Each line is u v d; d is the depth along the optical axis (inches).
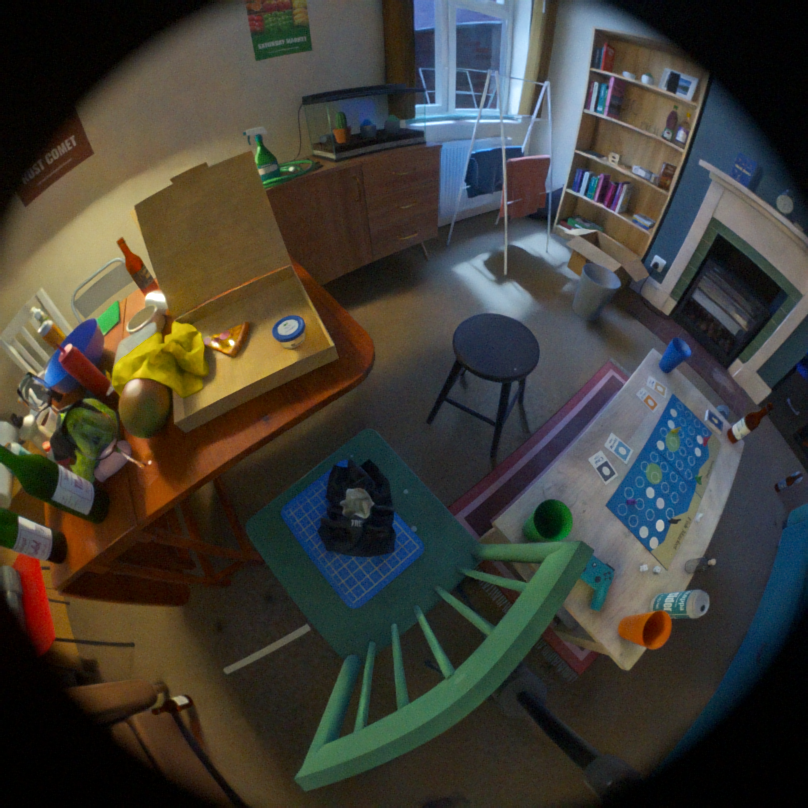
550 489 27.90
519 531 25.98
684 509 24.93
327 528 24.96
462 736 25.62
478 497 44.43
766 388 45.68
